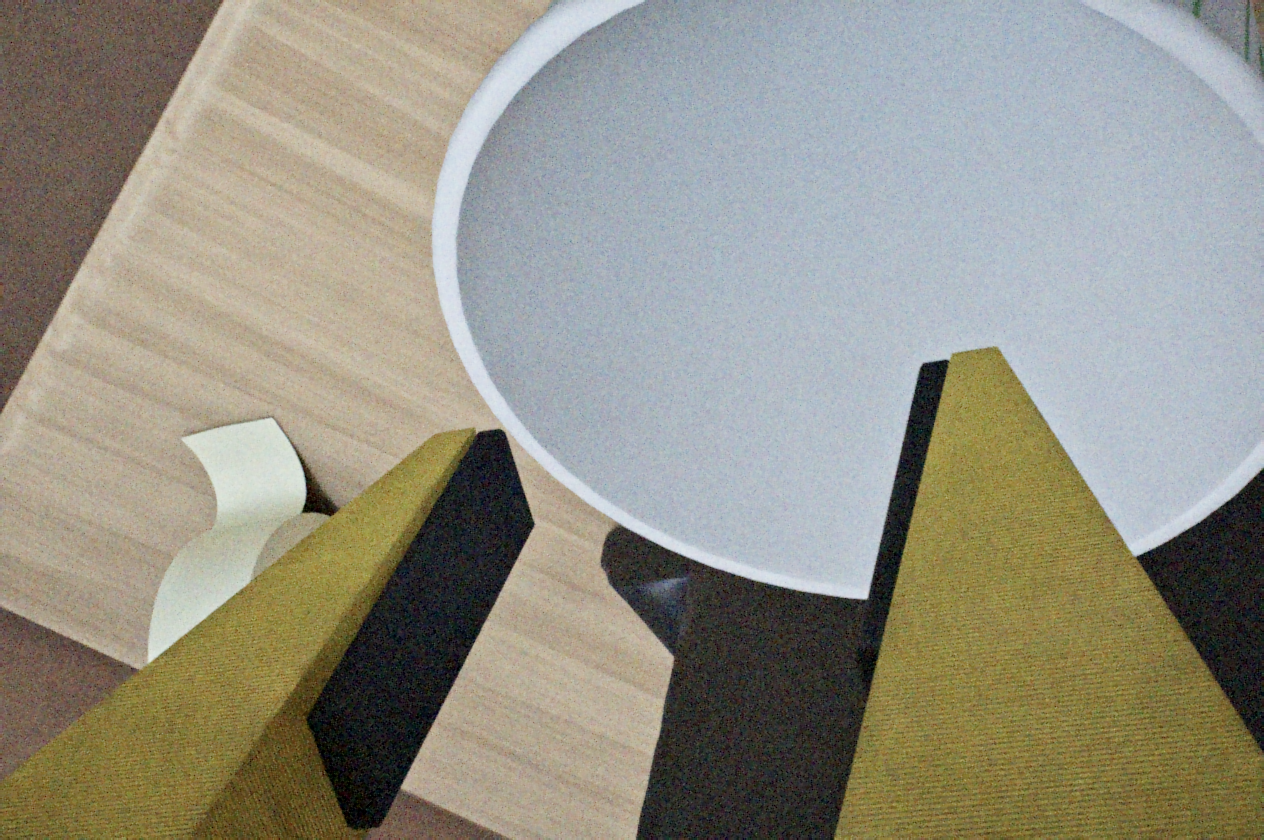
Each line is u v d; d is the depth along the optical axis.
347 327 0.364
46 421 0.394
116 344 0.376
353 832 0.113
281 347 0.370
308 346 0.369
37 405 0.391
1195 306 0.217
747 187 0.250
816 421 0.234
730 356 0.236
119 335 0.375
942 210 0.252
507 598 0.408
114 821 0.101
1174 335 0.218
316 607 0.118
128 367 0.380
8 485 0.409
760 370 0.236
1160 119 0.237
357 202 0.344
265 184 0.344
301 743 0.109
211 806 0.100
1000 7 0.271
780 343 0.239
